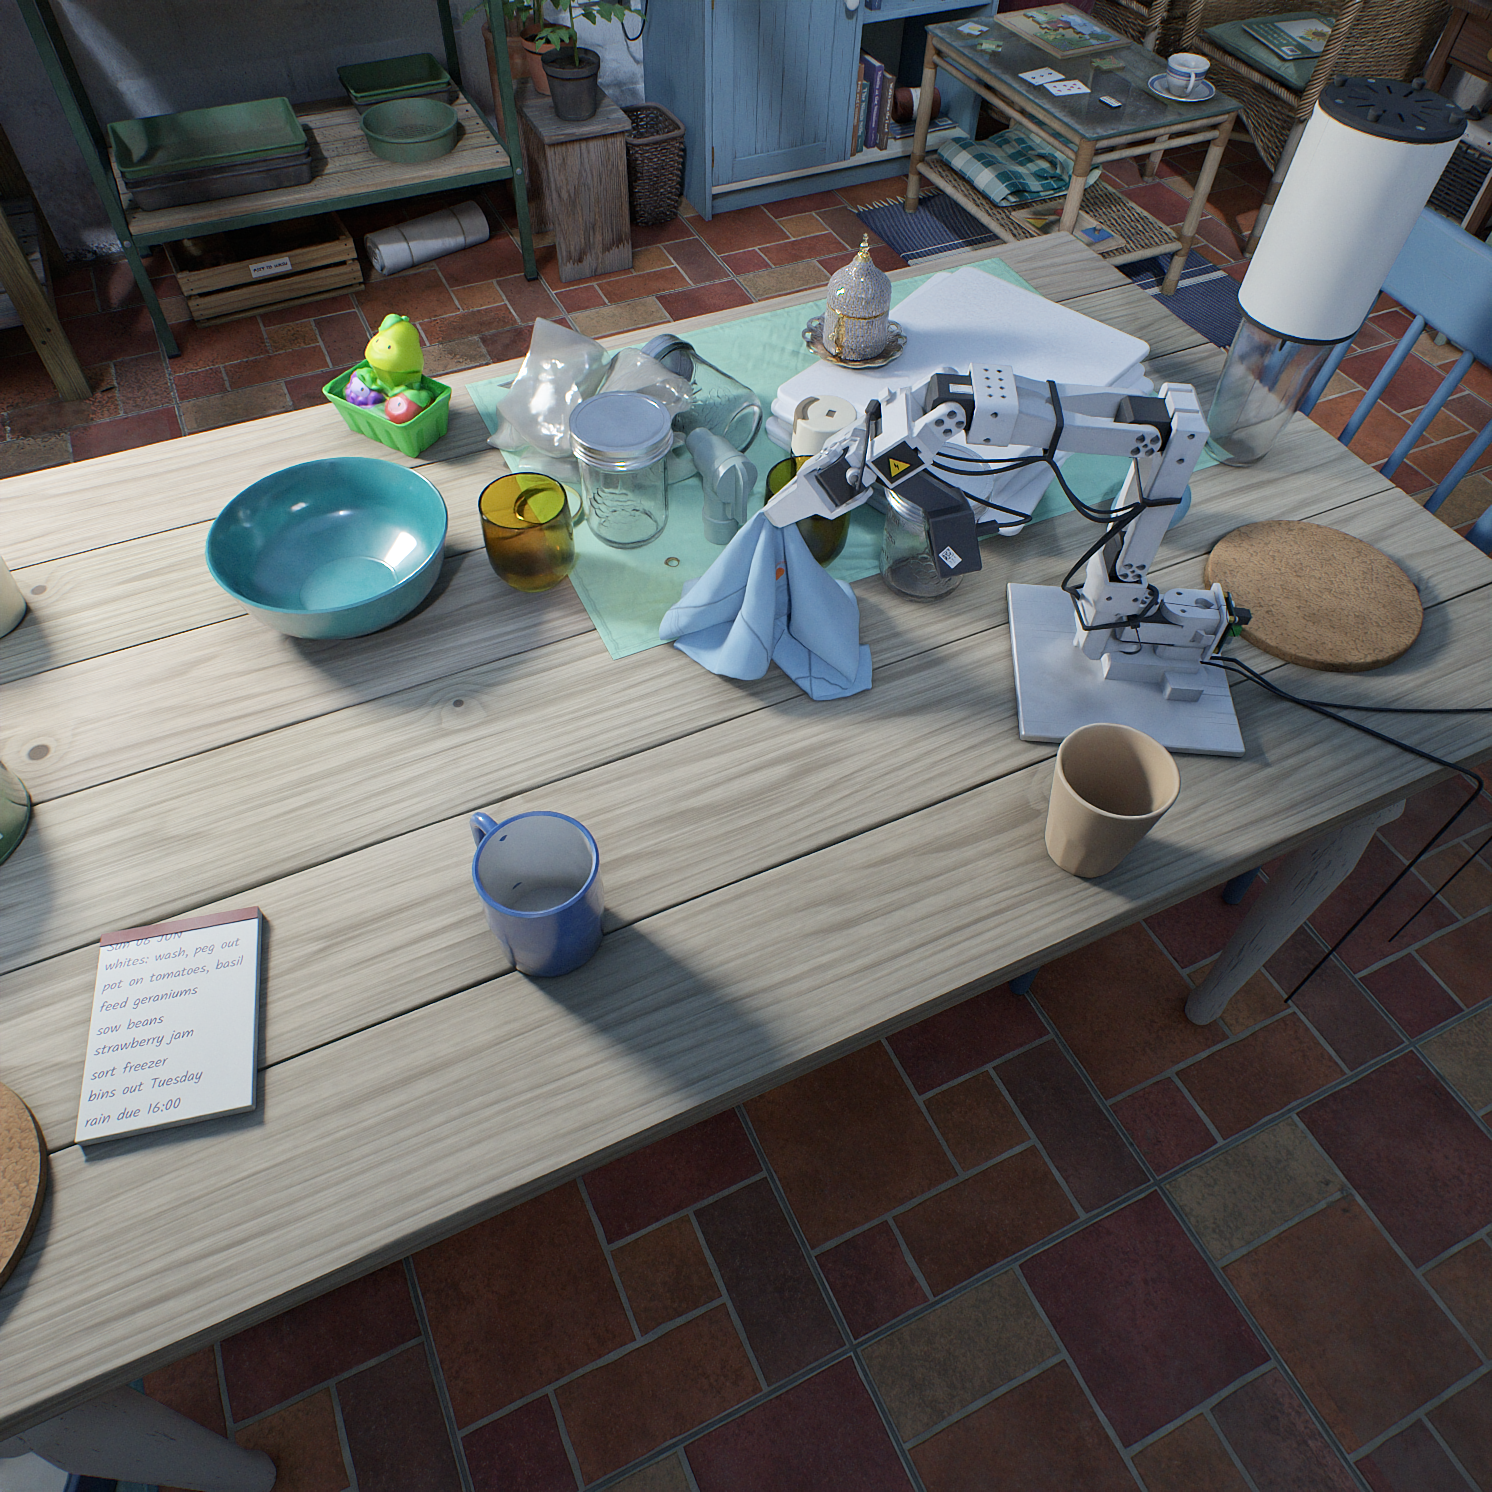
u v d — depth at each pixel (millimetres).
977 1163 1450
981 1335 1325
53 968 769
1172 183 3183
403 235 2740
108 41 2499
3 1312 636
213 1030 734
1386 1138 1482
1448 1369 1313
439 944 787
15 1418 609
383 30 2716
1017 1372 1301
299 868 825
